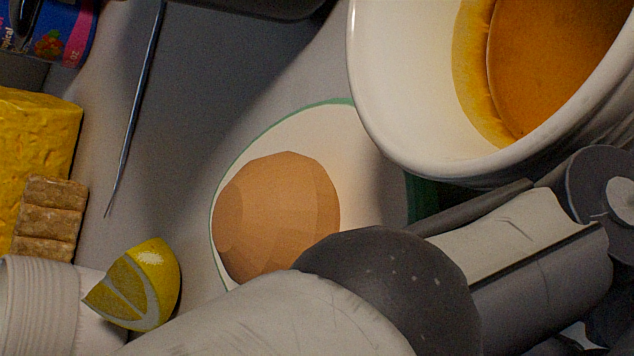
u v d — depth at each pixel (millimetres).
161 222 363
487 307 61
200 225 322
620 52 80
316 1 248
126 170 425
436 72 132
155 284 302
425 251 60
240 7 243
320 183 174
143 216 387
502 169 93
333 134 186
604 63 81
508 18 136
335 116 187
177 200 350
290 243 168
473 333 58
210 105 335
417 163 106
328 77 251
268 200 170
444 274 59
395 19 131
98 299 328
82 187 475
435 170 102
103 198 455
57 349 351
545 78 126
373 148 170
